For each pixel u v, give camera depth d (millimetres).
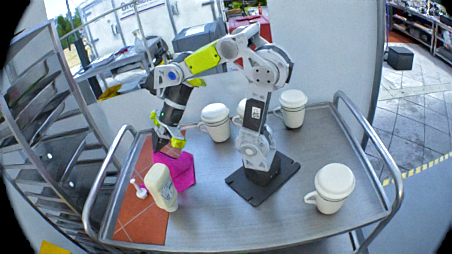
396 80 2470
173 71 438
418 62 2865
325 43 769
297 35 759
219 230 485
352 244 612
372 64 805
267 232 460
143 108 949
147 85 521
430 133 1566
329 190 394
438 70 2548
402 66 2632
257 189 556
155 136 532
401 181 383
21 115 434
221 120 677
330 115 760
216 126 689
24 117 449
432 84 2238
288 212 493
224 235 472
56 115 623
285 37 766
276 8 698
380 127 1832
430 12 2904
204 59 402
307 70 846
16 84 400
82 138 779
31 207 734
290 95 686
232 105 946
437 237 785
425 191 1130
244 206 532
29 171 654
